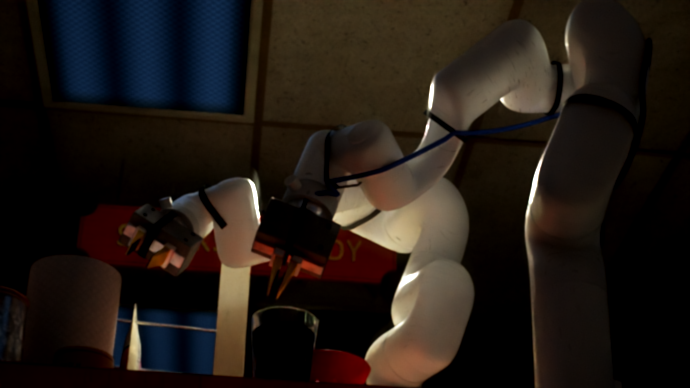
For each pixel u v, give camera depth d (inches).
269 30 132.67
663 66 136.39
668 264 174.10
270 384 58.70
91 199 163.60
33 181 160.02
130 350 89.43
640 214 162.61
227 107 144.48
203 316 191.34
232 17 130.72
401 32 132.56
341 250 151.76
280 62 137.53
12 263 179.13
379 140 71.24
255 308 188.81
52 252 175.99
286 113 145.73
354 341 198.43
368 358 83.28
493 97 73.48
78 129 149.91
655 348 197.53
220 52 135.80
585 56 71.42
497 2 128.02
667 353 199.01
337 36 133.42
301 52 135.93
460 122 73.19
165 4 129.24
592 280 63.80
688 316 187.66
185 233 79.10
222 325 87.42
